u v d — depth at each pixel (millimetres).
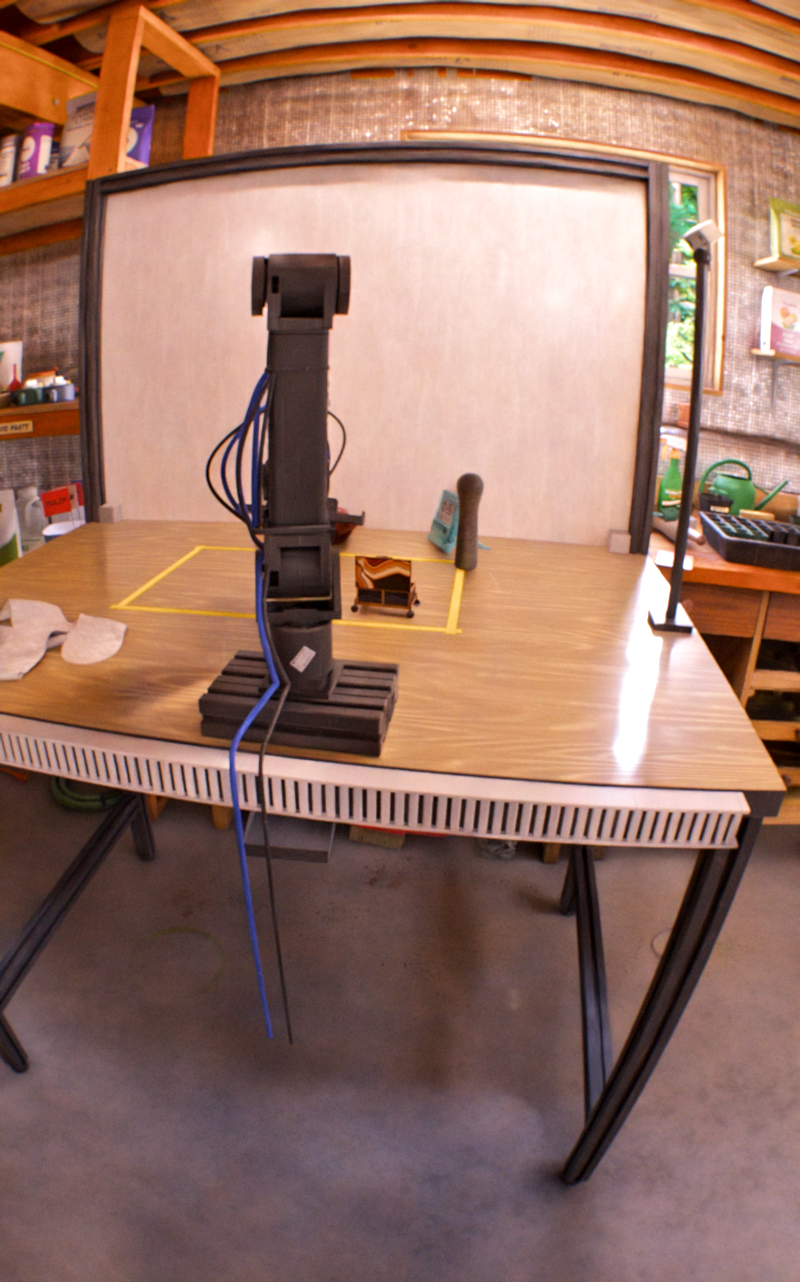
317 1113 1142
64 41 1344
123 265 1278
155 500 1473
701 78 1497
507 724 725
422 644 906
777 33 1035
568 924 1656
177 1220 868
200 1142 1044
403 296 1250
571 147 1892
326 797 637
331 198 1187
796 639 1550
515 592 1101
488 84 1789
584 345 1239
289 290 544
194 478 1443
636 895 1744
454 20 1340
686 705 768
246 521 621
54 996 1326
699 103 1696
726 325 2005
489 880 1817
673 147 1789
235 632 924
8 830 1853
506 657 877
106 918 1590
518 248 1184
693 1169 965
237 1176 983
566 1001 1422
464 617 996
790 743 1911
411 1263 830
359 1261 831
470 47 1571
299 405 595
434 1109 1161
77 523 2044
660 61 1497
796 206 1716
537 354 1260
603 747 685
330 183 1174
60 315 2250
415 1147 1075
